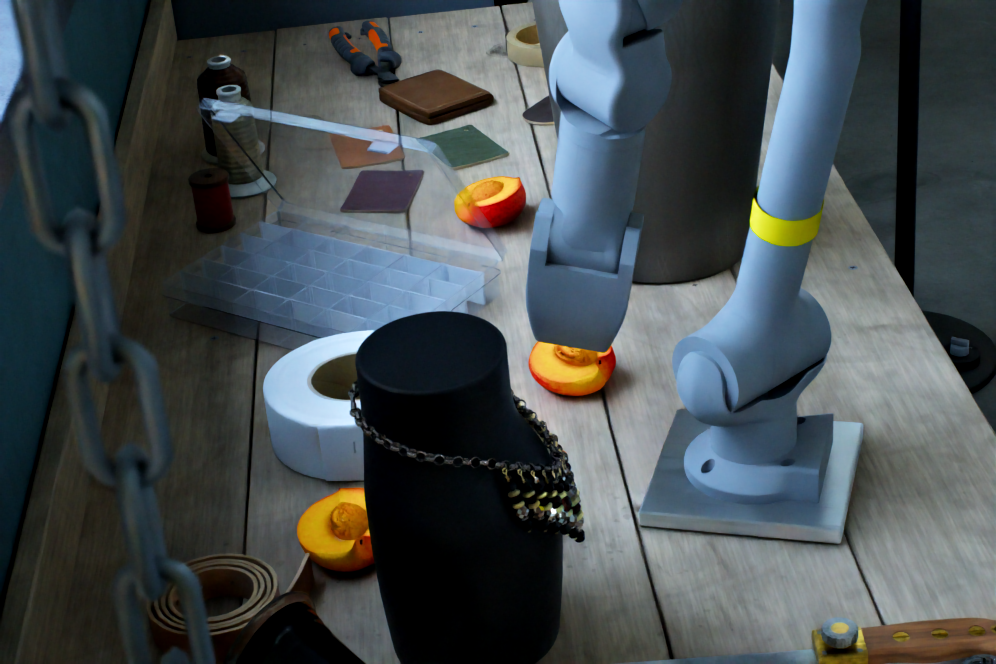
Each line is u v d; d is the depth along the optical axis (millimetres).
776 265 1320
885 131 4140
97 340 334
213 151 2098
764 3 1611
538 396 1599
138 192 1977
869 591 1332
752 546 1384
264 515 1474
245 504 1493
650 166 1683
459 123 2144
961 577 1329
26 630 1248
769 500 1402
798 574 1349
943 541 1369
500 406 1208
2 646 1229
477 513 1196
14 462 1374
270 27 2661
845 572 1346
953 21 4700
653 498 1423
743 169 1710
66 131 1733
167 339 1746
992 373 3185
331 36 2365
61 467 1424
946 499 1415
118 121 2051
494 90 2224
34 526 1352
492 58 2318
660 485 1437
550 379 1570
